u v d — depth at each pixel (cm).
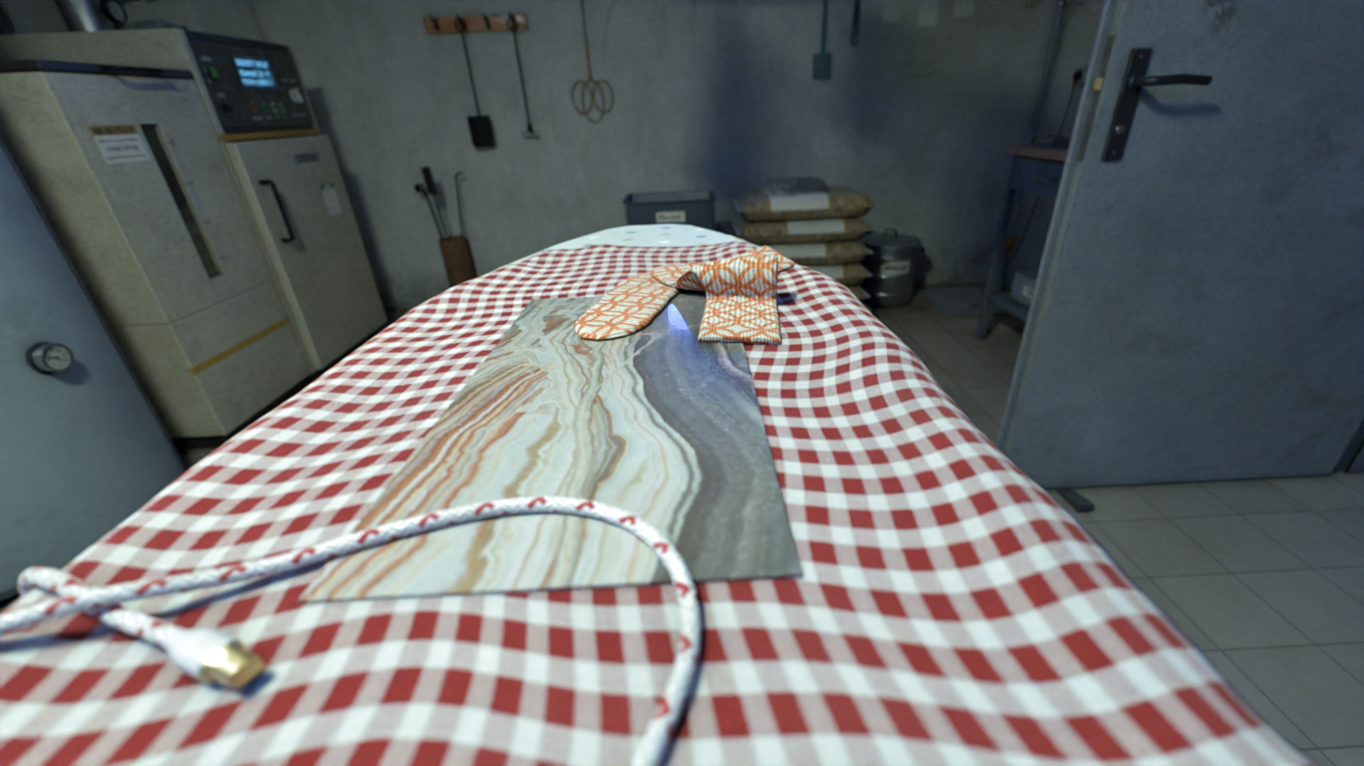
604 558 22.1
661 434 30.2
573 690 17.3
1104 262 132.0
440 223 319.8
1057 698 16.4
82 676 18.3
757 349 40.7
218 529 24.7
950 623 19.0
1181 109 117.3
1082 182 123.4
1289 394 150.7
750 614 19.6
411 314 49.5
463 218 319.0
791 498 25.3
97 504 146.9
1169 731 15.3
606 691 17.2
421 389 36.8
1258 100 117.0
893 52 288.4
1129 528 148.2
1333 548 139.3
